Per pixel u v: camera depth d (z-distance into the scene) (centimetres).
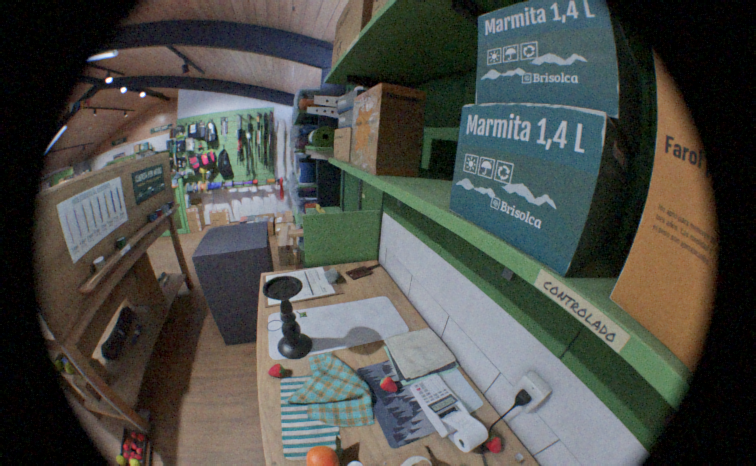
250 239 140.0
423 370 58.5
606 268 14.5
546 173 13.1
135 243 101.5
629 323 7.7
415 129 42.8
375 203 114.4
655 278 6.6
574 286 11.7
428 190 34.6
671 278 5.4
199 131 277.1
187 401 95.4
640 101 9.0
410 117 41.3
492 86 16.8
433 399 48.8
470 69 44.0
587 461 18.5
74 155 228.2
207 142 291.1
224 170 326.5
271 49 112.4
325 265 110.9
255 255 131.1
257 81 259.0
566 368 30.9
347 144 63.7
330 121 155.5
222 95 273.9
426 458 35.3
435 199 29.2
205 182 326.8
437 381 54.3
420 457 32.7
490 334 52.1
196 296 191.0
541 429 33.0
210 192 339.9
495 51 14.9
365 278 102.7
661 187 5.8
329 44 124.5
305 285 93.0
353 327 74.7
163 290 160.6
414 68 50.0
